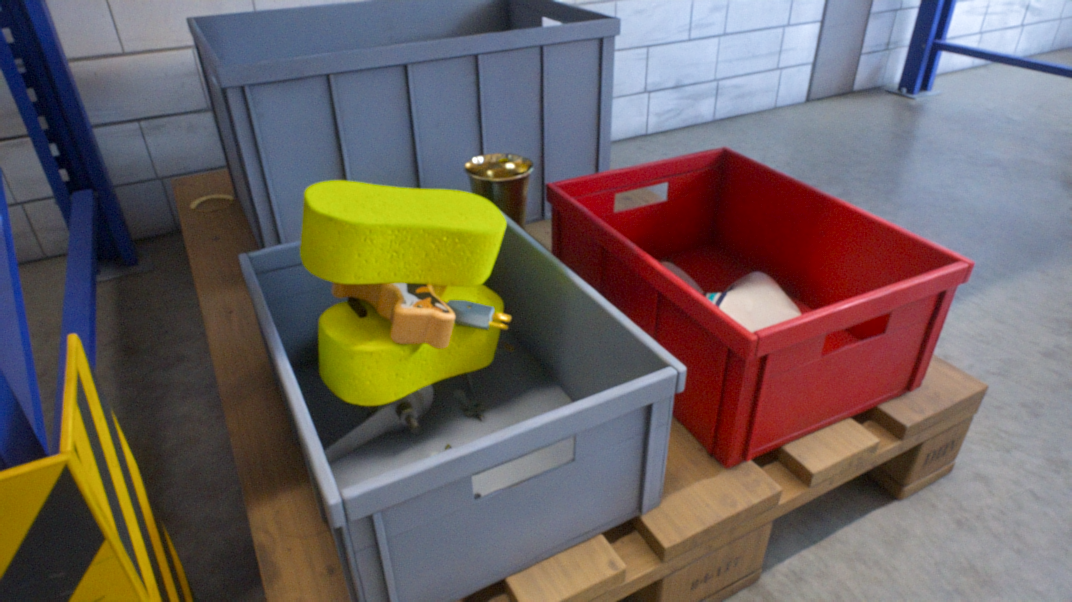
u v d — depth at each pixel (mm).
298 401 544
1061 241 1416
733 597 742
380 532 493
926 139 1941
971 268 717
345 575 534
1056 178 1693
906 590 746
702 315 662
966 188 1650
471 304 693
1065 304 1216
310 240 625
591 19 1141
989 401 1003
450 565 555
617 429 577
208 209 1266
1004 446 926
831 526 819
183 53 1361
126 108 1358
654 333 758
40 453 464
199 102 1414
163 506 860
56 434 723
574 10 1179
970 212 1538
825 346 860
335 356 642
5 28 1158
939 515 830
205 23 1156
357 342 637
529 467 695
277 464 720
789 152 1871
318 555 624
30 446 449
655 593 668
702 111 2065
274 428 767
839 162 1804
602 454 583
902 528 815
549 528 596
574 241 888
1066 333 1143
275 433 760
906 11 2283
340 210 622
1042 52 2774
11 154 1304
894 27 2292
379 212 638
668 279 700
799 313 877
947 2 2198
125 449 520
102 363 1113
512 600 598
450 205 692
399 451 717
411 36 1328
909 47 2258
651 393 566
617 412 556
